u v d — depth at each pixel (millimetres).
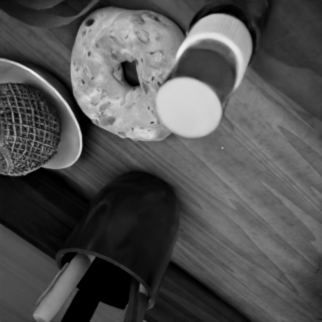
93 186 329
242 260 323
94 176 316
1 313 272
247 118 212
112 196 251
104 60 193
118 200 246
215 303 384
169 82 83
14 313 278
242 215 278
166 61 174
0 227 304
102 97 211
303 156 217
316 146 208
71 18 200
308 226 259
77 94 211
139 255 220
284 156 222
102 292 247
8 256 296
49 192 328
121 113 214
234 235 301
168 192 273
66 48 226
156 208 249
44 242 301
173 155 259
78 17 207
